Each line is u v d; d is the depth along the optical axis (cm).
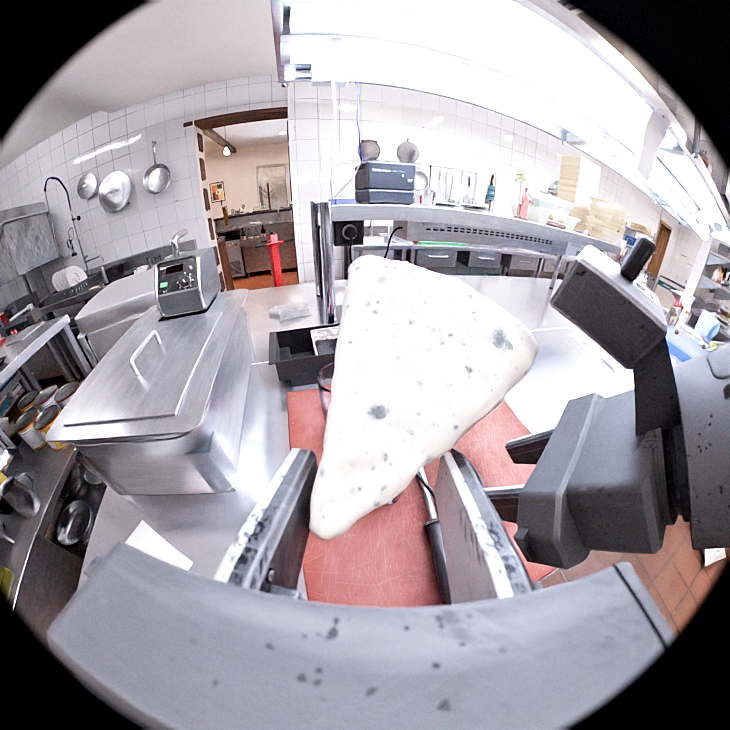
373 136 193.6
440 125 193.1
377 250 215.6
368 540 32.5
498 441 45.9
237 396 54.5
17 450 57.0
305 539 7.2
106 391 32.9
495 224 70.0
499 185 239.8
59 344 163.8
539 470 11.2
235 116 156.3
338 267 268.0
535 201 87.1
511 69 34.8
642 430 7.2
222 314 55.9
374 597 25.9
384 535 33.0
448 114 186.1
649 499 5.5
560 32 15.6
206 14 50.0
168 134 147.2
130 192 165.6
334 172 209.2
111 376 36.2
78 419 27.3
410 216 64.8
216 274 67.8
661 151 35.8
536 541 8.9
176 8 37.6
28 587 22.0
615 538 6.8
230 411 47.8
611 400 11.2
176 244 52.0
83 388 33.9
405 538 32.5
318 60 34.2
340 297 88.7
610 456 8.3
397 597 25.7
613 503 6.8
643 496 5.6
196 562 30.7
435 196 233.1
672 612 37.9
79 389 33.6
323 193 219.5
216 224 398.5
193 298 56.4
